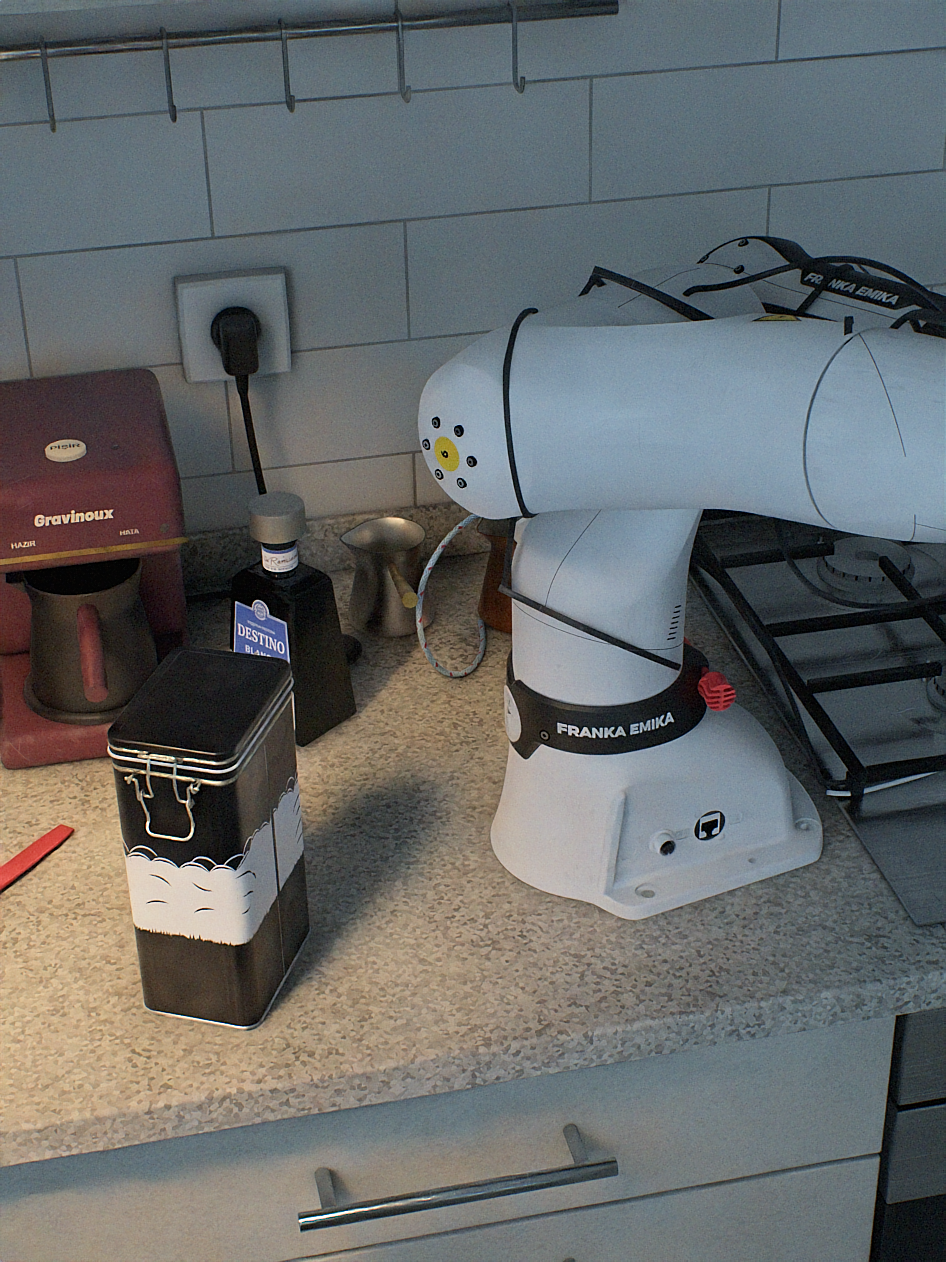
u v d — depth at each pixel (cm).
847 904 131.7
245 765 114.8
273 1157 125.3
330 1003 124.5
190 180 153.4
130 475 138.3
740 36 157.1
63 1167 122.1
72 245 153.9
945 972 125.9
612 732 127.4
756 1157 134.6
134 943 129.9
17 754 146.1
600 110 157.6
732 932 129.5
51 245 153.6
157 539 140.6
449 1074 121.0
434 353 164.7
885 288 126.7
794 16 157.2
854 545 169.8
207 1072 119.5
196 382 159.9
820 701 152.1
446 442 113.8
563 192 160.3
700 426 109.2
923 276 170.9
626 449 111.8
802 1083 132.1
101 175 151.8
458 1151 128.5
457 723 151.3
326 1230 129.4
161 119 150.7
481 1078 121.7
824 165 164.0
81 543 139.5
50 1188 122.7
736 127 160.7
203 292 156.1
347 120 153.7
